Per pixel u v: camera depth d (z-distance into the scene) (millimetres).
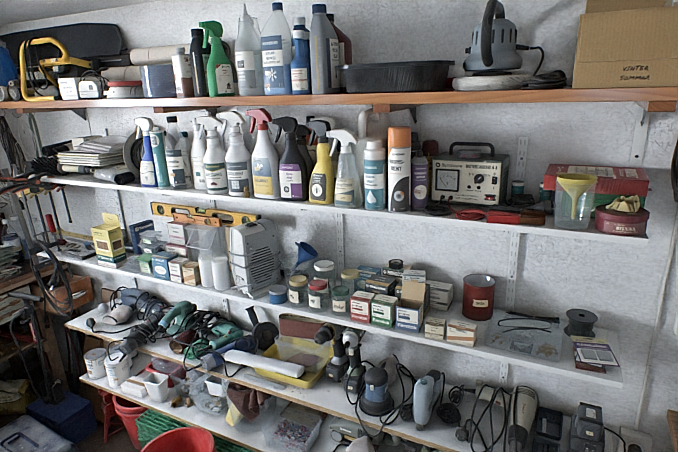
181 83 1503
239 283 1694
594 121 1252
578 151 1291
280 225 1858
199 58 1447
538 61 1271
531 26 1254
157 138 1659
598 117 1245
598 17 938
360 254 1724
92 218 2425
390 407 1578
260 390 1736
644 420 1425
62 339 2954
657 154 1208
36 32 2179
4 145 2396
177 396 2182
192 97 1489
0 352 2422
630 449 1407
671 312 1302
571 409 1523
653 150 1210
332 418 2000
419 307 1441
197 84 1476
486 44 1055
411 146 1376
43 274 2508
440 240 1560
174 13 1790
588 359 1199
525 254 1442
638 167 1233
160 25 1839
